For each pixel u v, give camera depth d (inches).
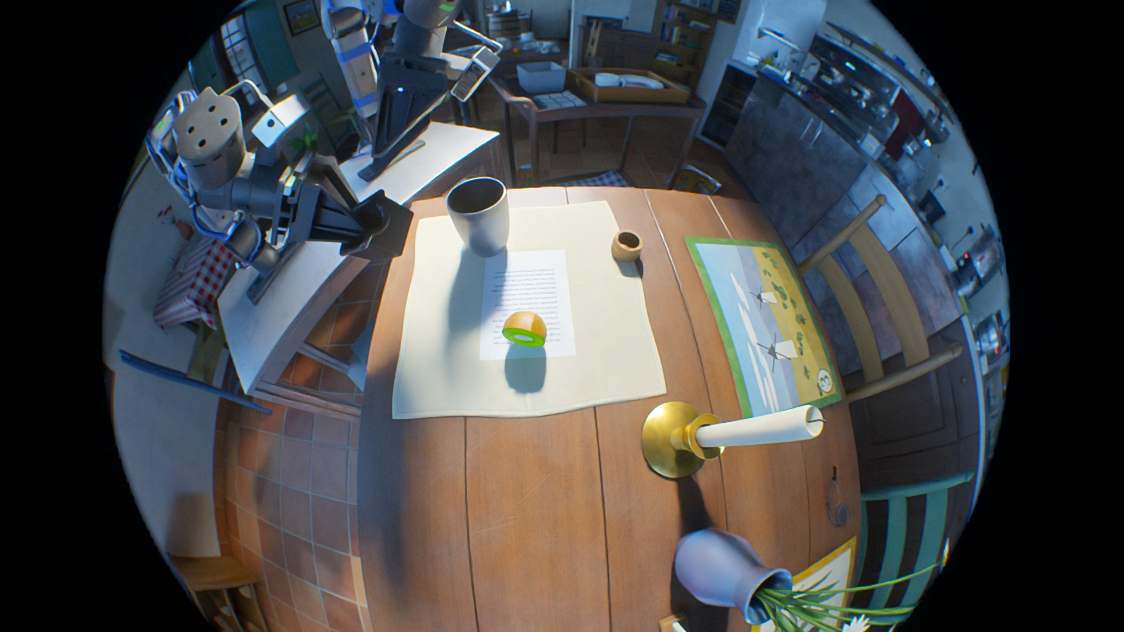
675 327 14.09
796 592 3.25
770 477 10.49
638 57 83.02
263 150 4.74
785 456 10.89
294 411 38.26
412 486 10.52
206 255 18.41
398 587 8.21
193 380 19.15
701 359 13.33
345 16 6.79
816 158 36.63
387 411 11.97
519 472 11.04
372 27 58.73
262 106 3.51
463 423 11.91
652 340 13.72
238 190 4.67
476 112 74.49
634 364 13.18
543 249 16.19
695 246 16.44
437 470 10.92
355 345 34.10
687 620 7.30
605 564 9.24
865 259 14.27
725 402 12.31
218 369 34.71
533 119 26.31
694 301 14.82
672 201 18.66
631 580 8.84
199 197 3.54
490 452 11.38
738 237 17.36
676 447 10.89
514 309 14.41
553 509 10.36
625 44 78.03
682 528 9.81
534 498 10.56
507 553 9.45
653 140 76.54
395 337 13.67
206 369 22.89
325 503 31.85
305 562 25.92
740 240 16.97
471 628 7.60
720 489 10.48
